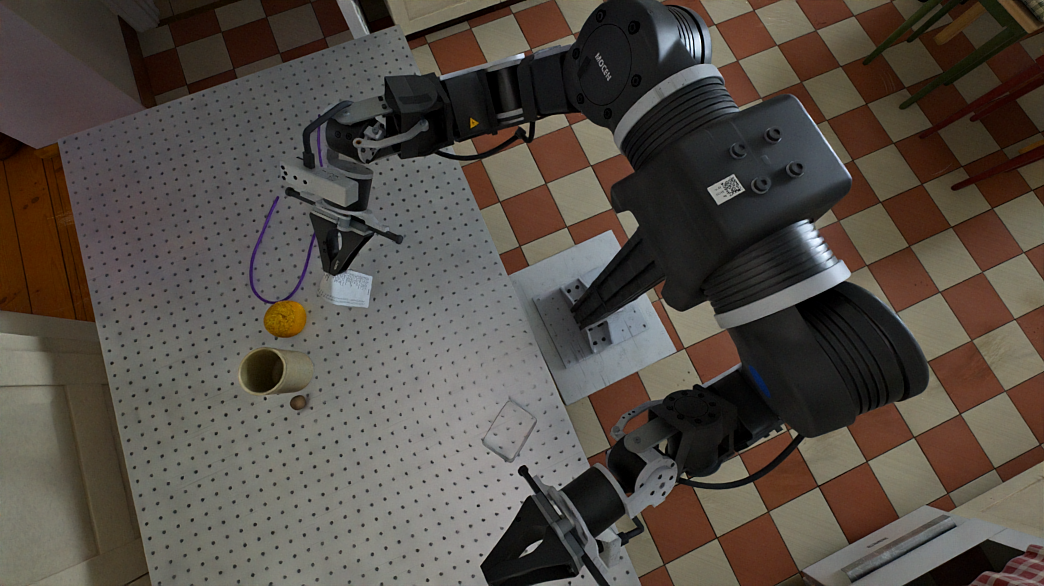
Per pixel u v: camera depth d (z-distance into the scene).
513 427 0.751
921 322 1.530
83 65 1.390
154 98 1.685
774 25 1.804
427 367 0.772
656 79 0.333
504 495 0.726
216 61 1.734
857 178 1.652
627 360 1.019
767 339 0.306
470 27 1.786
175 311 0.789
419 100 0.485
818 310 0.309
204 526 0.710
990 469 1.423
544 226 1.594
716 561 1.352
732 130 0.297
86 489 0.777
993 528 1.137
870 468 1.421
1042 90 1.749
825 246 0.308
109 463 0.834
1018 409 1.467
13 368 0.740
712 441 0.443
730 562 1.353
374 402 0.757
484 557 0.705
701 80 0.329
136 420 0.746
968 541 1.131
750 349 0.324
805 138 0.297
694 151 0.294
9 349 0.765
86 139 0.863
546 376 0.771
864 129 1.700
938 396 1.474
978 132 1.703
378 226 0.540
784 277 0.298
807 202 0.288
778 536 1.370
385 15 1.792
